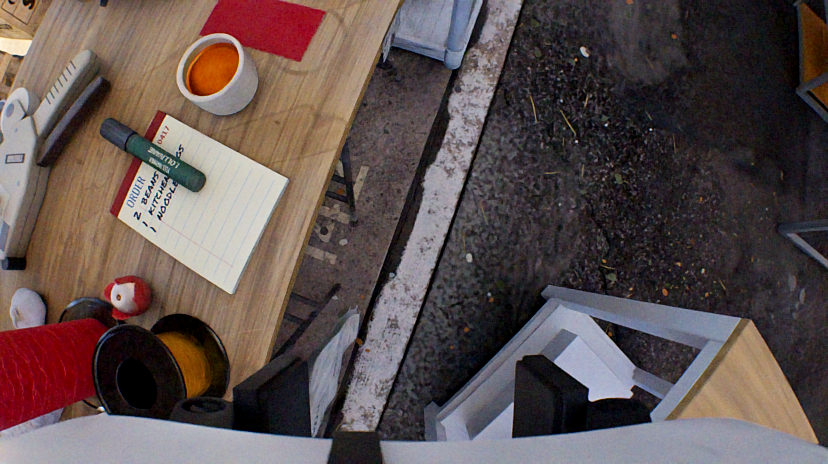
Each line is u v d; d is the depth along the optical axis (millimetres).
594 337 926
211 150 357
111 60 374
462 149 1111
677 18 1133
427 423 928
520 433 109
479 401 921
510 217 1098
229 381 351
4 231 324
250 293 356
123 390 274
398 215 1102
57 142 344
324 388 571
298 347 1083
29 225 352
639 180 1100
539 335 929
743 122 1108
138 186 356
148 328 354
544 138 1110
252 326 354
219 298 356
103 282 358
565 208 1097
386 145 1114
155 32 374
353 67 367
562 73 1122
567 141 1109
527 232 1095
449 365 1075
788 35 1130
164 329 351
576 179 1102
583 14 1135
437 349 1078
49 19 382
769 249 1079
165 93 369
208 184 355
